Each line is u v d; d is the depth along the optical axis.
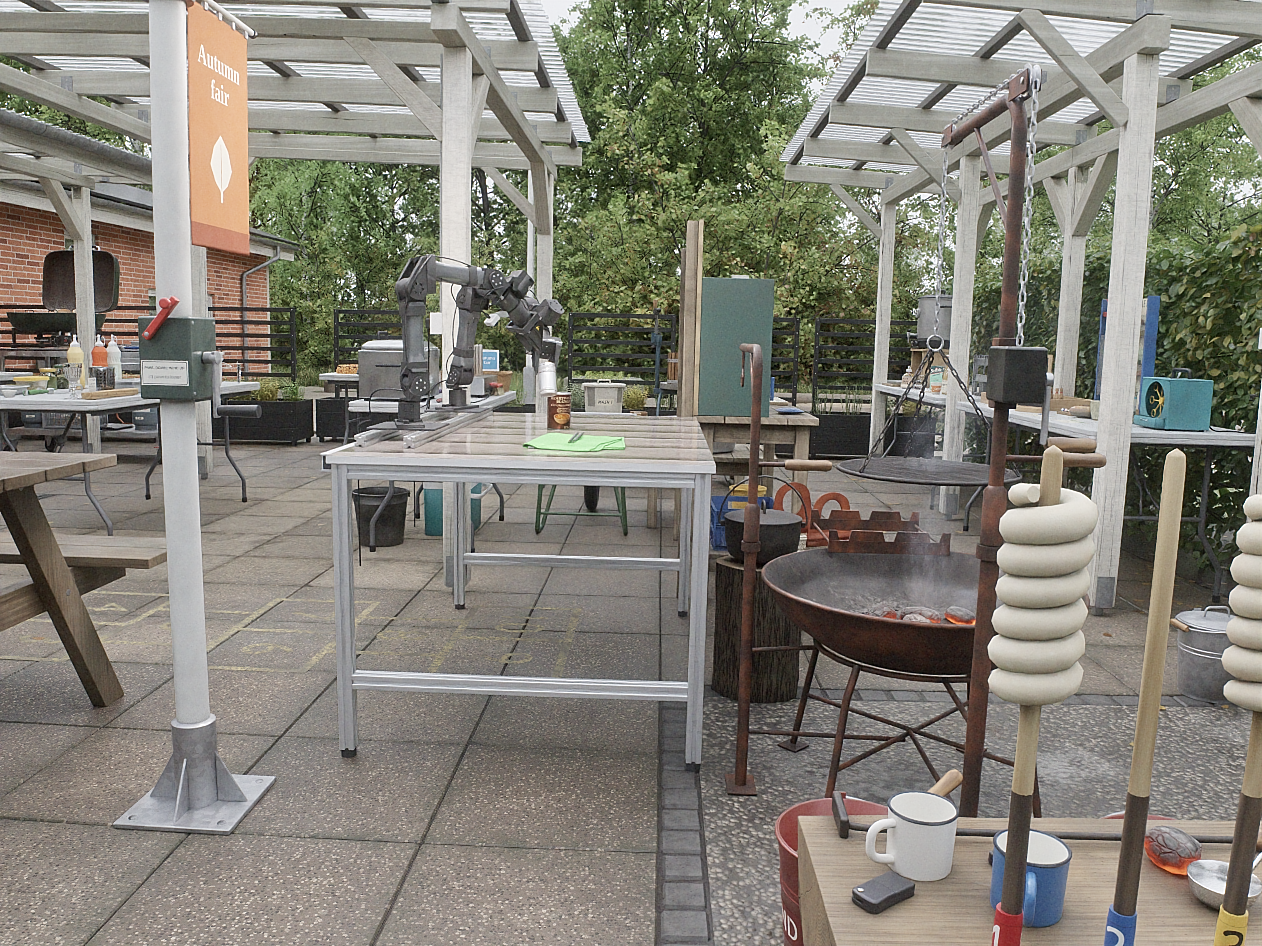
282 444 9.017
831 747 2.522
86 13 3.638
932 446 8.699
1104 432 3.707
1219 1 3.465
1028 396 1.595
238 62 2.218
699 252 3.711
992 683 0.637
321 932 1.675
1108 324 3.690
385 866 1.898
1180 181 21.675
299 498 6.110
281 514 5.560
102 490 6.229
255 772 2.288
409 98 3.653
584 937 1.687
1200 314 4.490
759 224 18.590
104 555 2.567
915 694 2.920
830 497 3.469
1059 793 2.270
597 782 2.294
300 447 8.814
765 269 18.929
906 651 1.919
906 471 2.118
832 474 7.801
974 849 1.198
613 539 5.088
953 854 1.185
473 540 4.647
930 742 2.563
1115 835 1.202
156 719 2.580
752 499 2.182
